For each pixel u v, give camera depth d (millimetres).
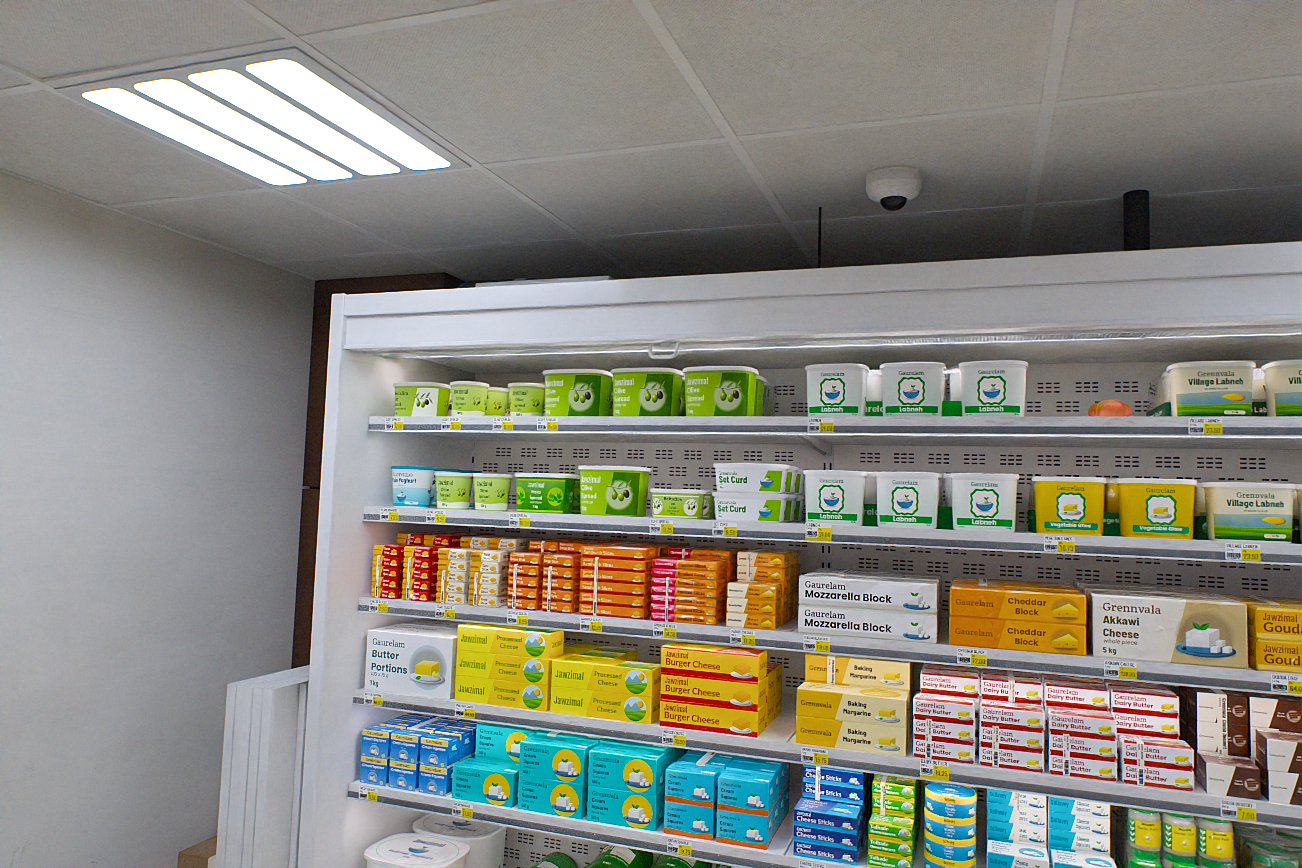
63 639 2393
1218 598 1985
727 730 2237
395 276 3174
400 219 2528
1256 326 1866
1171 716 1992
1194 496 2107
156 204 2465
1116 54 1489
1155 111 1696
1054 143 1858
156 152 2077
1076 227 2401
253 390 3017
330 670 2498
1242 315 1807
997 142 1862
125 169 2197
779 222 2440
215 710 2872
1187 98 1639
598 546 2396
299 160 2073
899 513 2144
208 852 2702
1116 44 1457
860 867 2095
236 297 2946
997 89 1627
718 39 1483
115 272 2532
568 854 2946
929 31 1436
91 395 2465
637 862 2691
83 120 1905
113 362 2527
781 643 2185
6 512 2250
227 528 2915
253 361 3016
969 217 2346
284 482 3154
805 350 2491
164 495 2688
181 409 2744
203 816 2829
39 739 2332
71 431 2411
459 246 2785
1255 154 1880
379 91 1719
